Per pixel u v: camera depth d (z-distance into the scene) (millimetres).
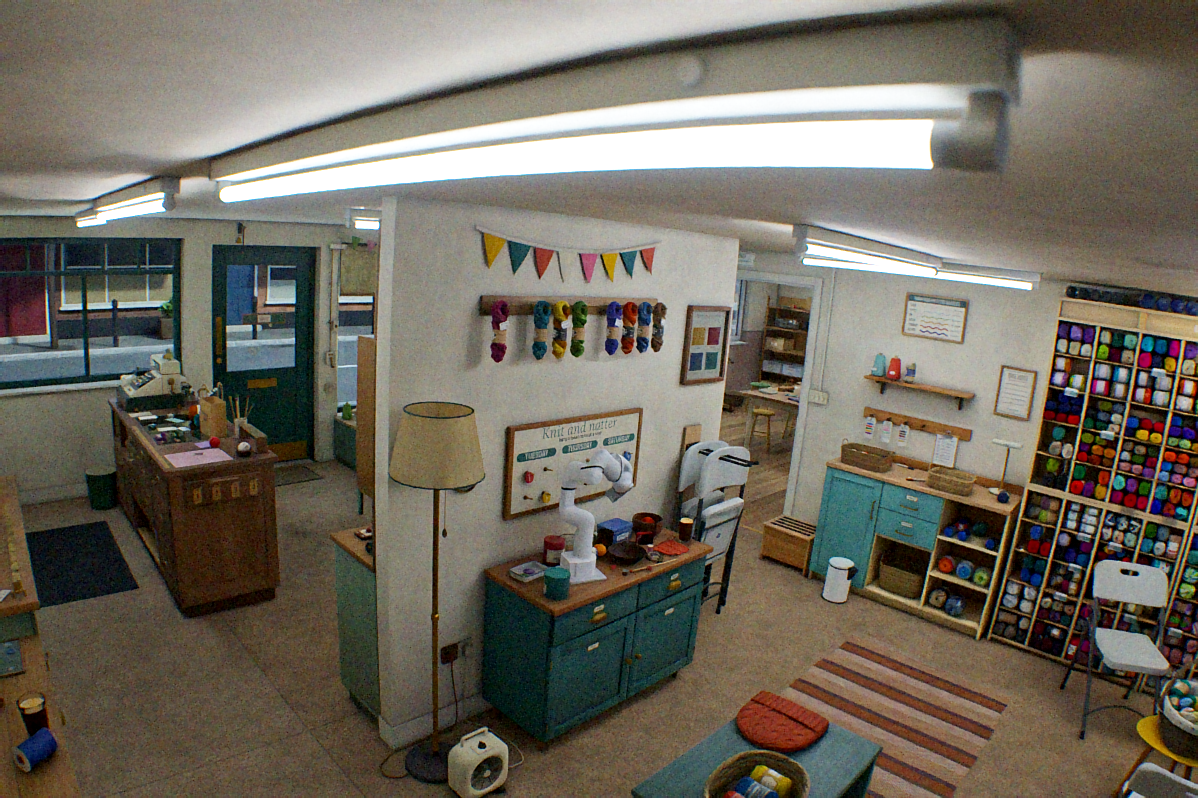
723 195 1664
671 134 569
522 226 2870
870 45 421
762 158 514
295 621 3875
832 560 4643
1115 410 3483
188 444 3980
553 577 2821
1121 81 420
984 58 370
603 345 3346
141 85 693
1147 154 601
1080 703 3352
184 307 5614
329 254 6475
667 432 3833
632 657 3232
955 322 4472
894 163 447
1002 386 4278
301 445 6799
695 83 523
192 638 3537
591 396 3357
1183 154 566
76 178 1777
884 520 4517
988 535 4294
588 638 2968
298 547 4862
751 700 1864
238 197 1341
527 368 3043
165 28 496
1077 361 3802
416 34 536
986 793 2707
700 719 3299
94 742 2593
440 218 2591
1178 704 2459
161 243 5468
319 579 4424
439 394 2750
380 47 576
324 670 3438
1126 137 560
